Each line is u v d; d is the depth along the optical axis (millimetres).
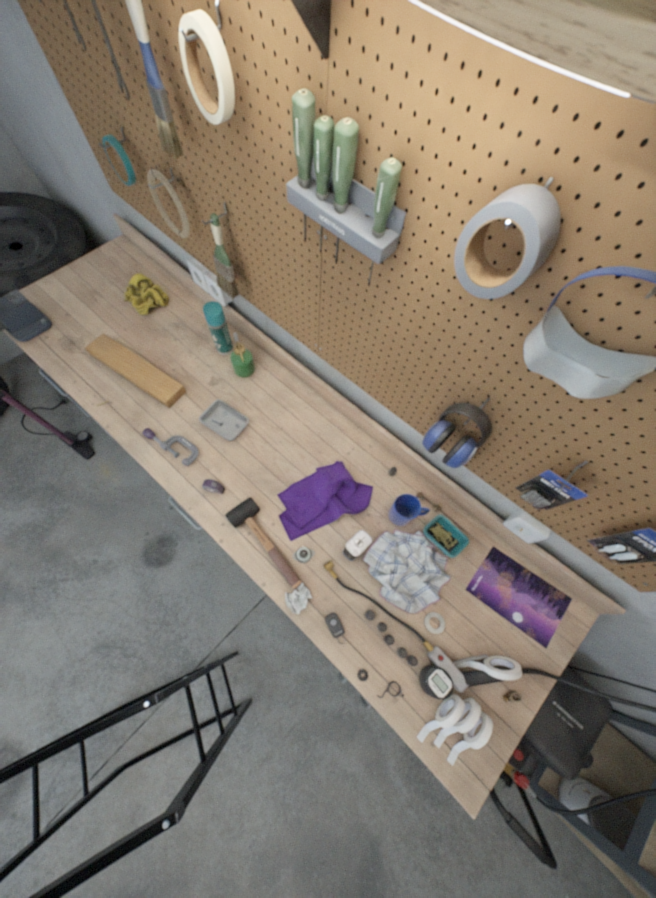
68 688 1737
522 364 656
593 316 534
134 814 1578
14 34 1210
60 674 1758
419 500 1122
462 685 905
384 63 520
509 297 593
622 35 252
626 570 849
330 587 1027
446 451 997
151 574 1918
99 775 1624
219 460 1172
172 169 1017
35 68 1249
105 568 1930
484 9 283
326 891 1498
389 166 553
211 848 1539
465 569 1046
